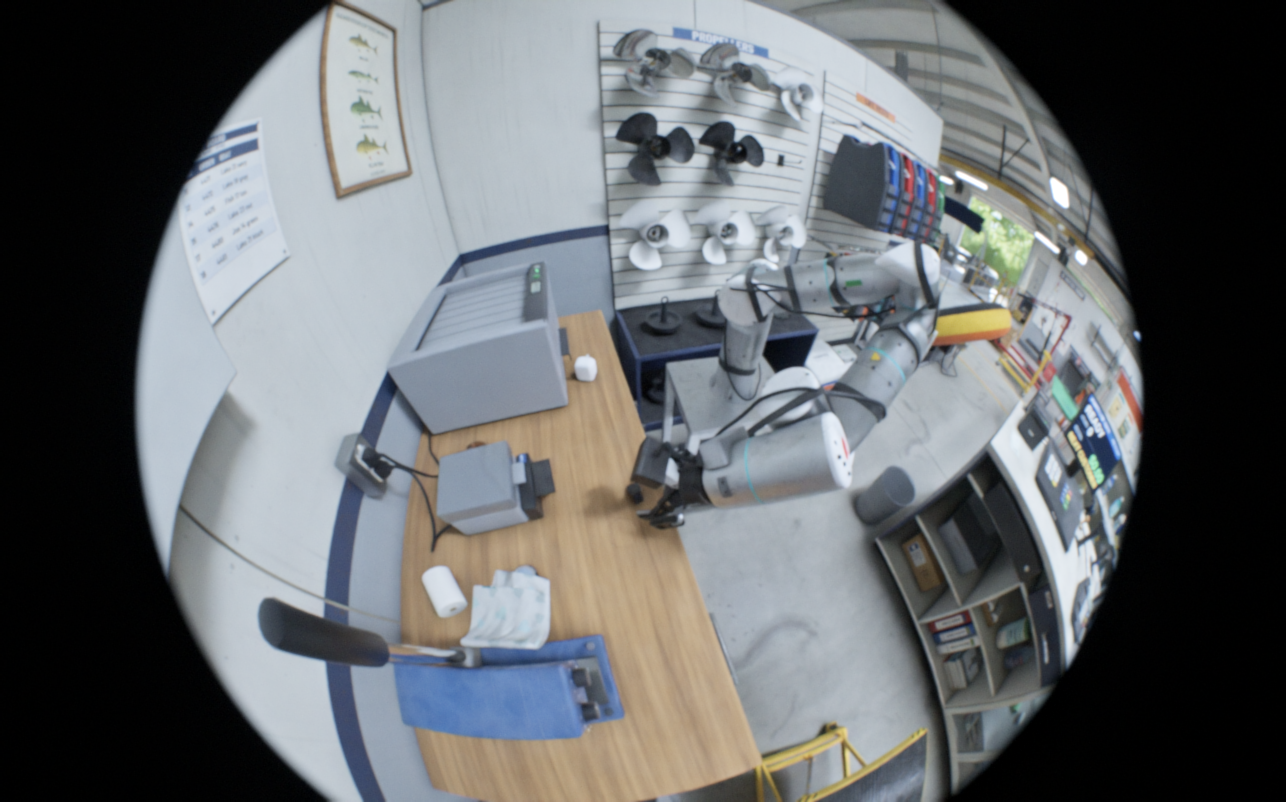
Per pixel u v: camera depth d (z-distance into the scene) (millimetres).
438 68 500
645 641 395
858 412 402
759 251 1550
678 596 448
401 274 660
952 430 1679
